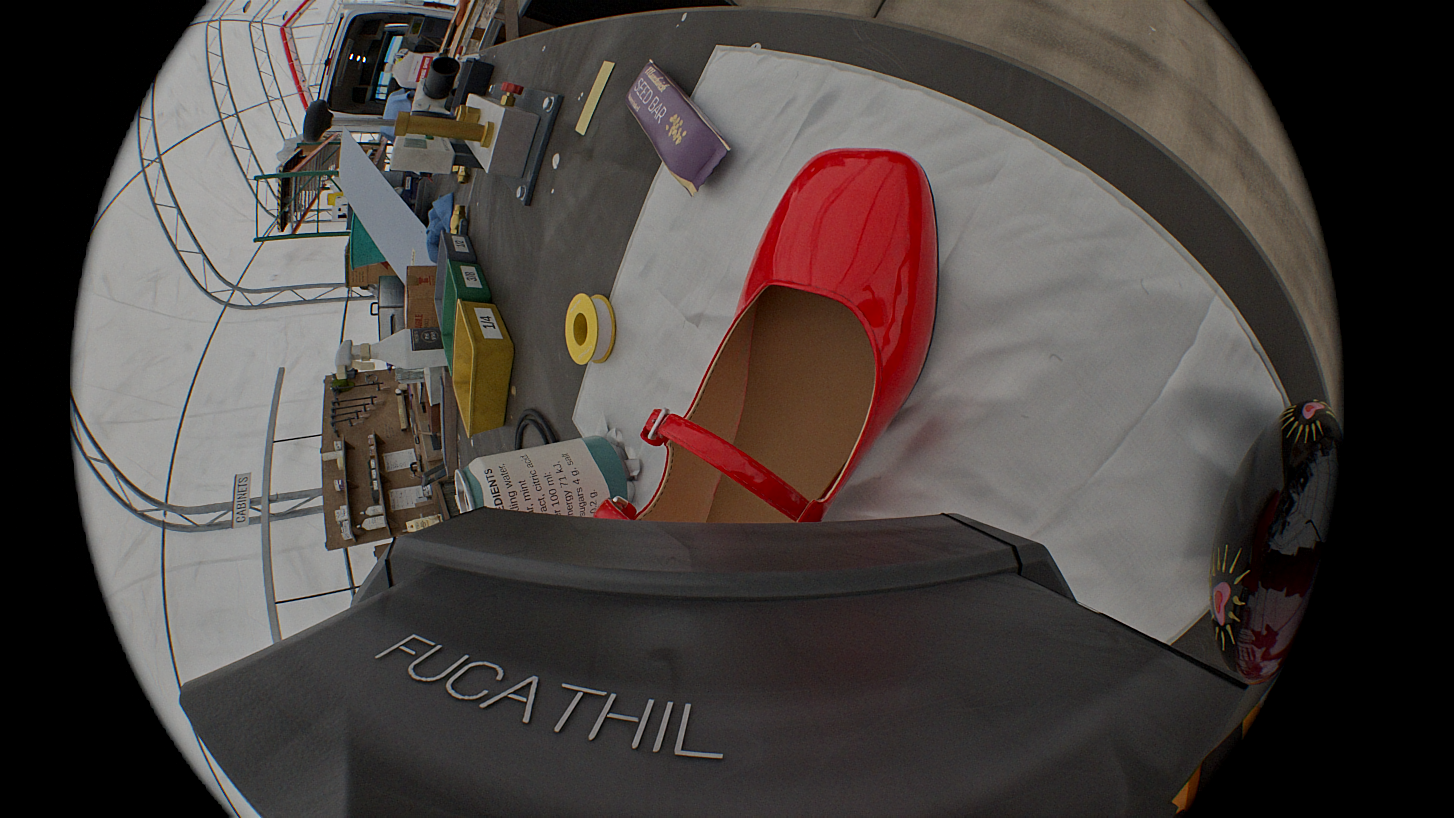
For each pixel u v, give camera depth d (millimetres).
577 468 237
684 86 197
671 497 158
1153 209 60
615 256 263
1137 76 315
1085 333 87
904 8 719
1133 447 76
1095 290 82
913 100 112
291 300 3603
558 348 345
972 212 108
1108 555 81
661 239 224
